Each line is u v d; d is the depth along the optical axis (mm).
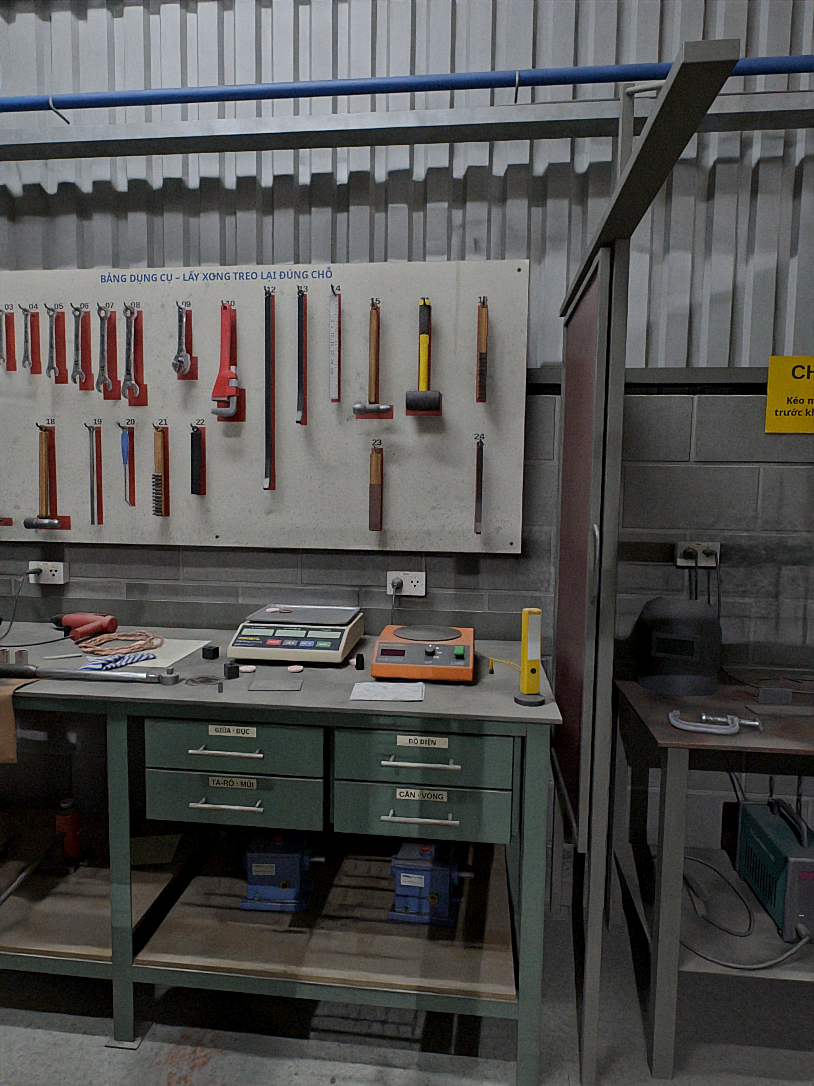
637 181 1067
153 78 2162
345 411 1997
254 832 2121
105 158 2180
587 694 1391
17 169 2238
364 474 2006
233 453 2045
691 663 1705
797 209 1978
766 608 1972
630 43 2001
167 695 1474
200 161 2147
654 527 1987
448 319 1942
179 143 1982
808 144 1952
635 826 2066
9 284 2079
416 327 1954
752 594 1973
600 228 1278
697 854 1941
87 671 1569
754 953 1527
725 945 1553
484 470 1966
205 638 2027
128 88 2152
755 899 1730
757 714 1574
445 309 1941
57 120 2189
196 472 2019
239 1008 1677
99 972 1558
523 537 2032
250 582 2142
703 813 2041
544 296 2065
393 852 2016
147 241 2188
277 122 1911
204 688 1529
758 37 1962
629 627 2019
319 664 1749
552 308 2065
